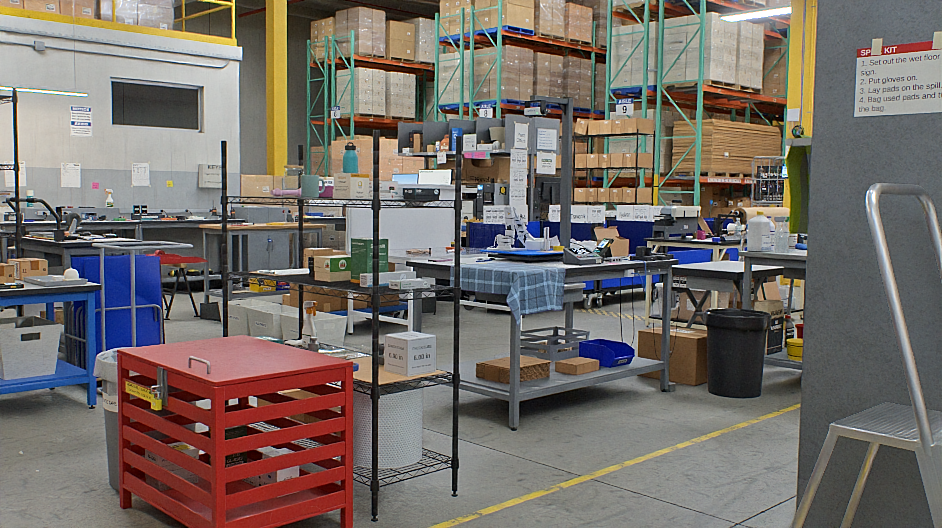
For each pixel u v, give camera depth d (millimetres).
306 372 3157
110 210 10474
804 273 6117
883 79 2201
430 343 3657
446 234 8626
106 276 5709
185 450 3484
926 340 2156
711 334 5655
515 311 4581
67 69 10199
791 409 5302
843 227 2290
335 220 12206
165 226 10583
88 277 5631
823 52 2308
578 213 10812
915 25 2142
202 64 11314
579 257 5121
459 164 3602
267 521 3088
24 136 9926
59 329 5073
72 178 10314
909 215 2171
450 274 4993
